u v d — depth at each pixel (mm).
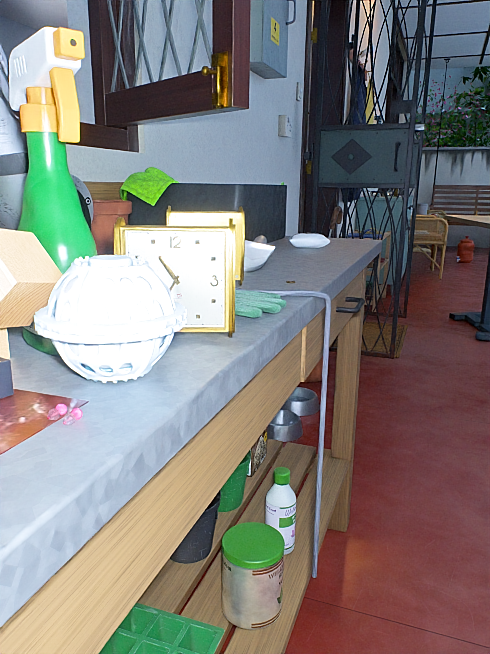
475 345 3293
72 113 366
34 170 396
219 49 902
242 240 690
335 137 2745
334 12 3461
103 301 325
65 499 228
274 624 903
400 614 1217
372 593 1277
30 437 281
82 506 238
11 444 270
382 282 4749
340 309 982
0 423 293
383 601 1254
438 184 8692
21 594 206
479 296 4780
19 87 395
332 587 1294
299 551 1082
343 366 1385
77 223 398
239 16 874
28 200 400
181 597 958
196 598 956
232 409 517
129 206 914
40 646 276
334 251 1097
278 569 885
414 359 3008
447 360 2999
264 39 1820
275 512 1045
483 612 1228
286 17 2022
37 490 233
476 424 2195
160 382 361
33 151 394
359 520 1553
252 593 872
